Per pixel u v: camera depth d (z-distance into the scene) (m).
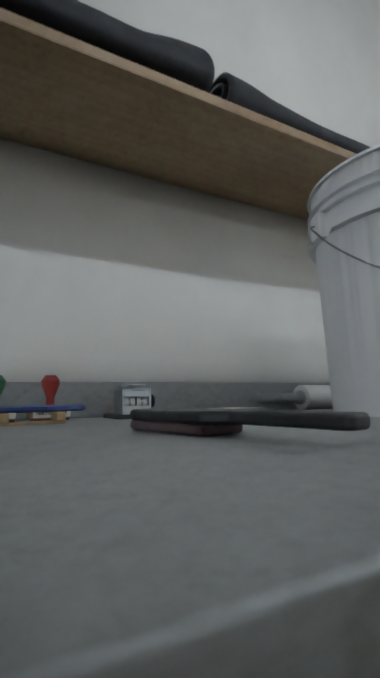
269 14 1.073
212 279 0.869
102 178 0.774
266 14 1.067
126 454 0.216
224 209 0.910
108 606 0.058
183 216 0.854
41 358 0.676
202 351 0.833
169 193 0.844
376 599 0.070
